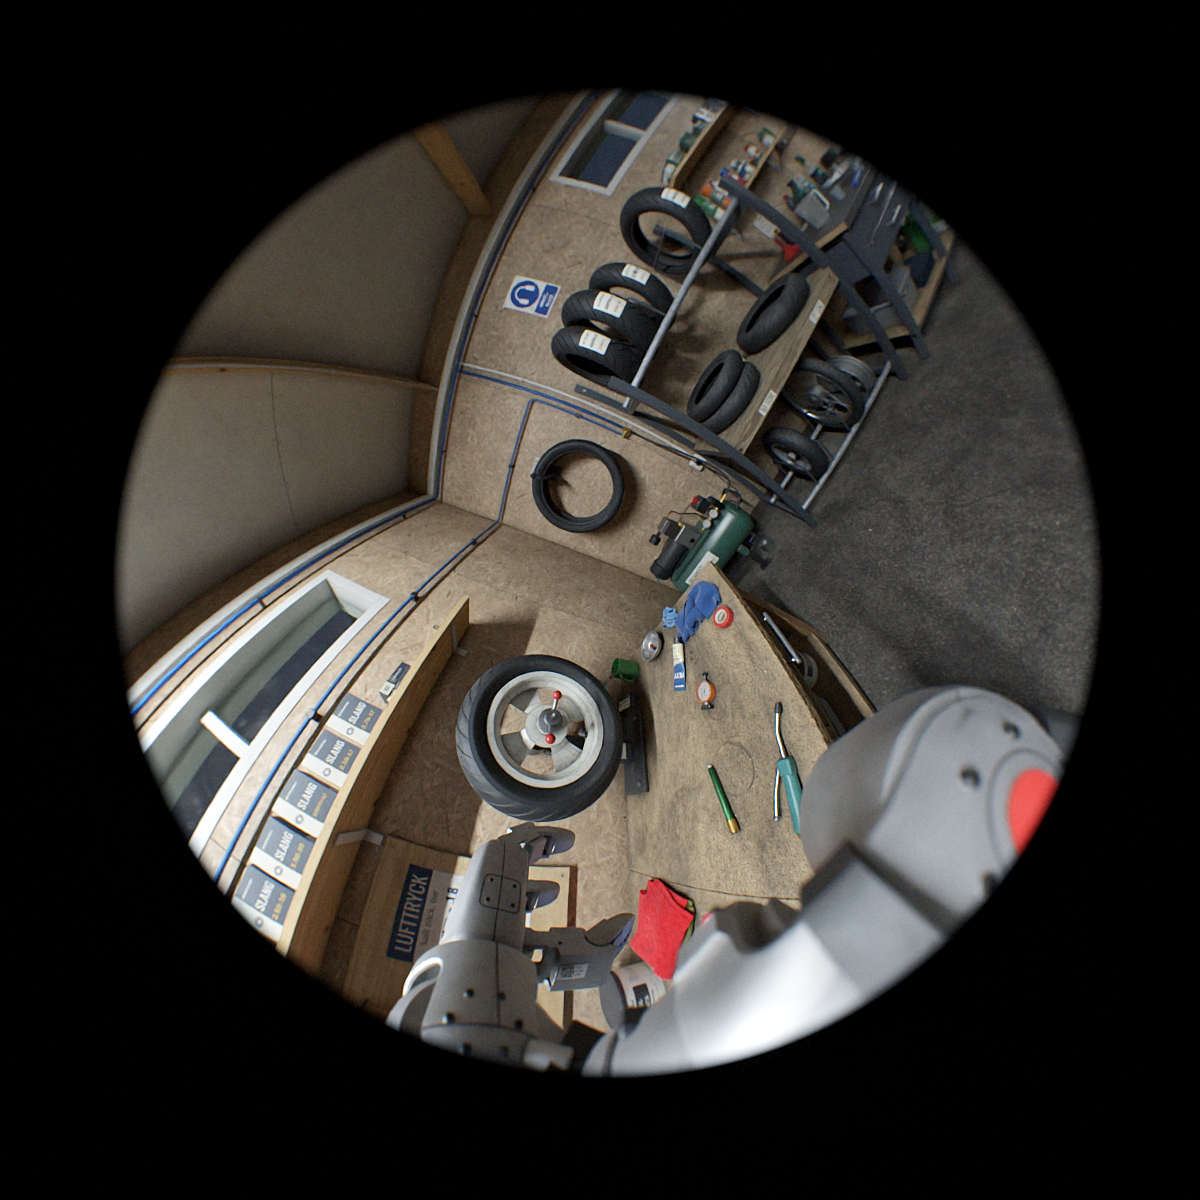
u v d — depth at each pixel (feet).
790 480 4.124
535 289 2.212
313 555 1.815
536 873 0.963
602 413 3.712
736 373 2.161
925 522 1.474
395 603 2.264
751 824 0.724
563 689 1.805
